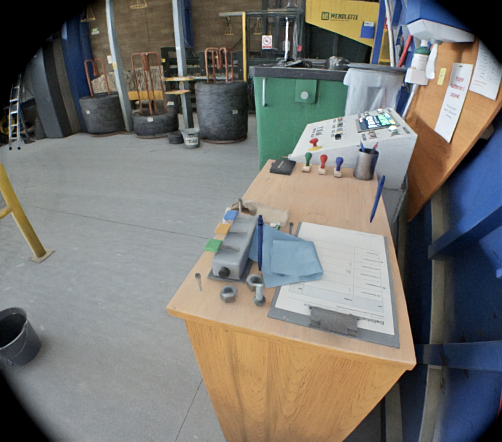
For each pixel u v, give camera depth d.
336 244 0.613
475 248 0.790
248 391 0.628
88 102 4.502
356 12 4.327
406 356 0.388
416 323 1.150
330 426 0.647
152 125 4.527
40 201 2.776
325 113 2.175
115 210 2.599
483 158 0.797
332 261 0.564
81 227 2.347
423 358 0.872
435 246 0.953
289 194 0.824
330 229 0.663
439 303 0.931
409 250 1.417
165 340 1.447
